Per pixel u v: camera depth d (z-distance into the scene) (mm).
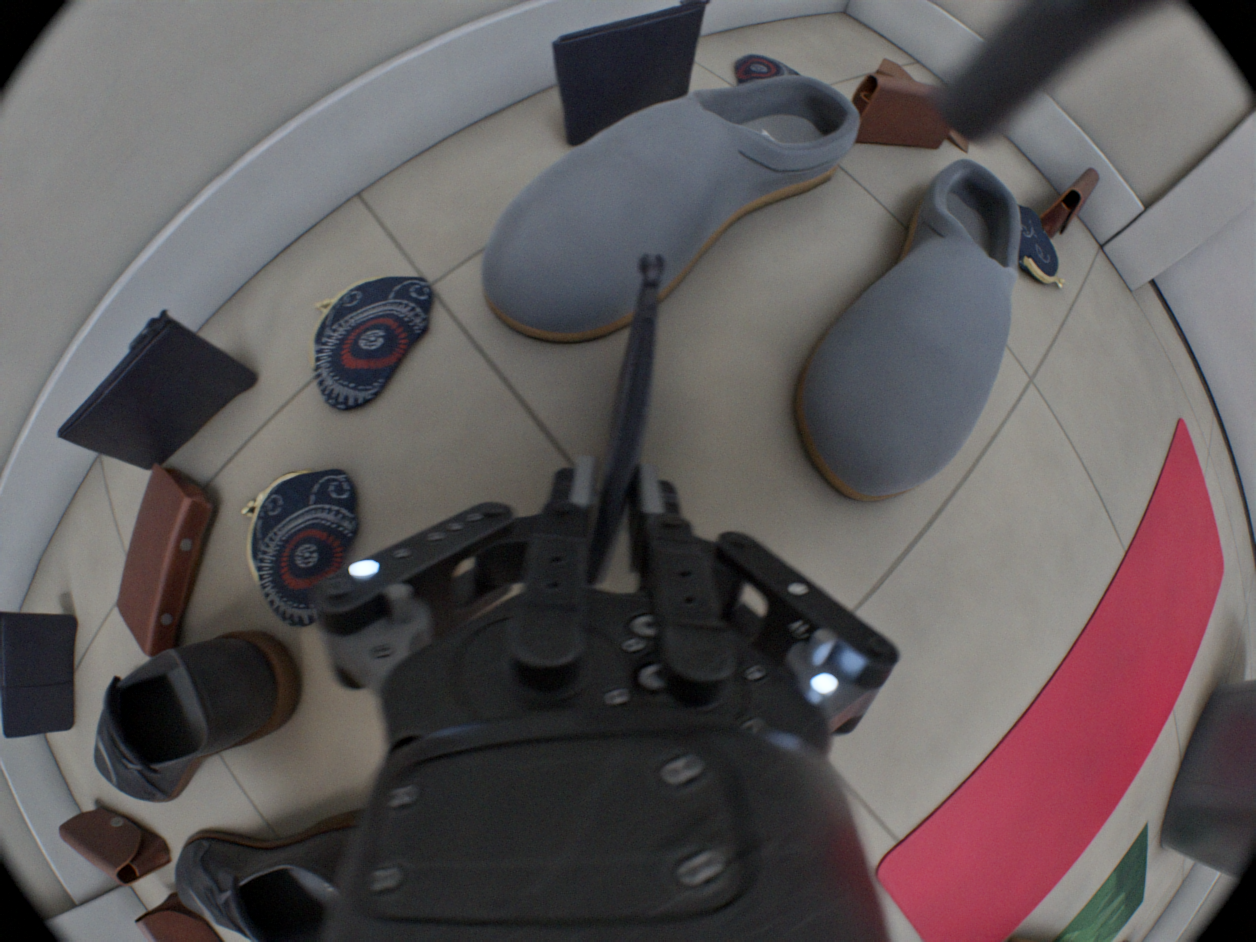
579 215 232
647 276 175
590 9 266
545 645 80
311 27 161
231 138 186
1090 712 244
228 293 270
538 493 261
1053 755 237
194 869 158
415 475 259
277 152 214
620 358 278
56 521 225
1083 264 335
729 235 300
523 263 234
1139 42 122
